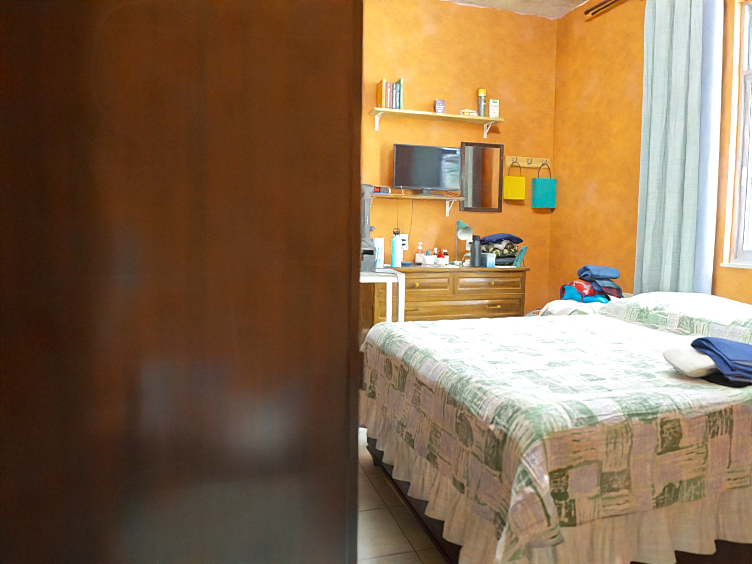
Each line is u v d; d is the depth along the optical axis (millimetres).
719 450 1431
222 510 842
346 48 827
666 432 1368
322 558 898
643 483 1353
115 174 752
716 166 2892
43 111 718
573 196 4250
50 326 747
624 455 1331
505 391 1470
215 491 836
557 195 4451
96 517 788
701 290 2955
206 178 788
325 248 849
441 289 3855
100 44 729
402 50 4043
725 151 2930
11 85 703
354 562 919
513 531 1206
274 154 812
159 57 753
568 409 1325
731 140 2899
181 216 783
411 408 1914
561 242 4412
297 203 829
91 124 737
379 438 2199
